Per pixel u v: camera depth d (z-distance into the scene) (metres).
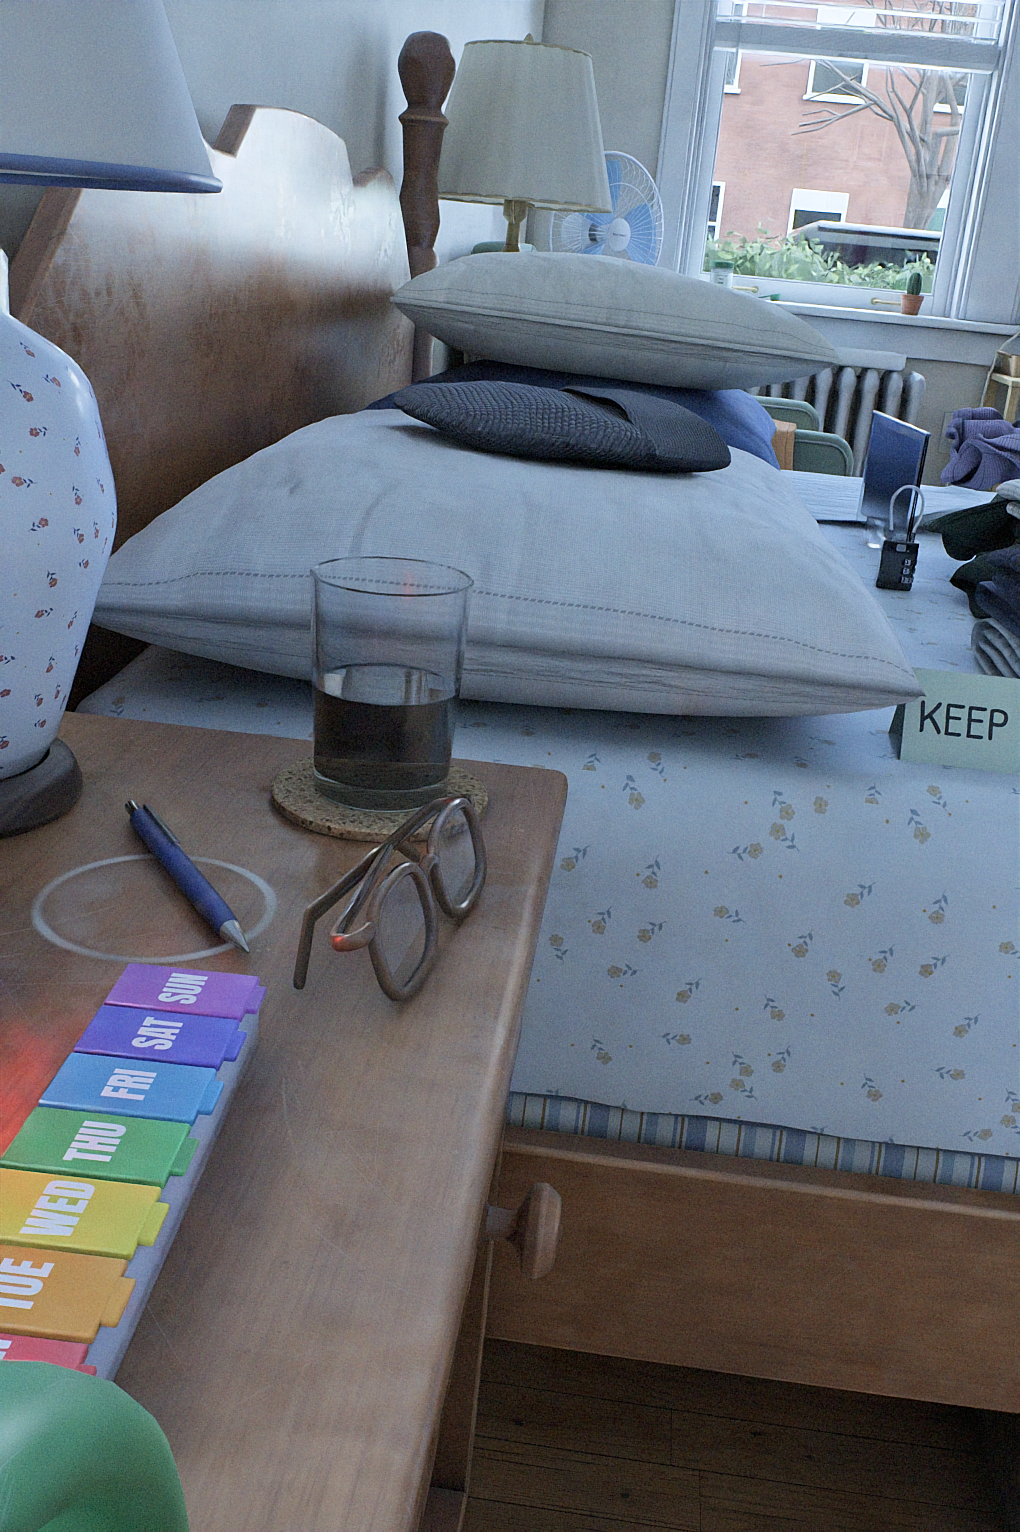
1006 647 0.988
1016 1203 0.803
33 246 0.800
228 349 1.144
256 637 0.771
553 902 0.785
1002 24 3.644
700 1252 0.827
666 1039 0.805
